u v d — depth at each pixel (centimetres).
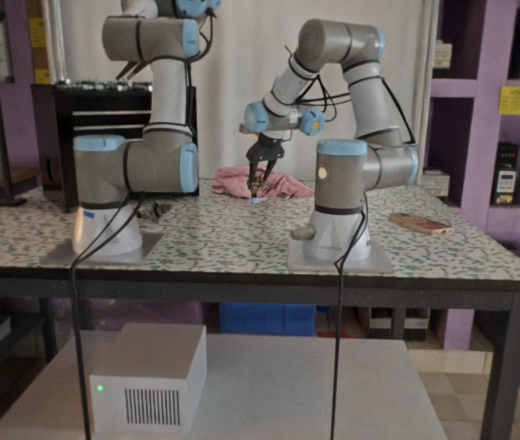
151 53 90.3
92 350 165.9
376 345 171.5
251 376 152.1
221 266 86.1
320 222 87.4
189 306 195.4
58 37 153.0
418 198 142.0
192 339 139.9
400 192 150.0
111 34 88.9
